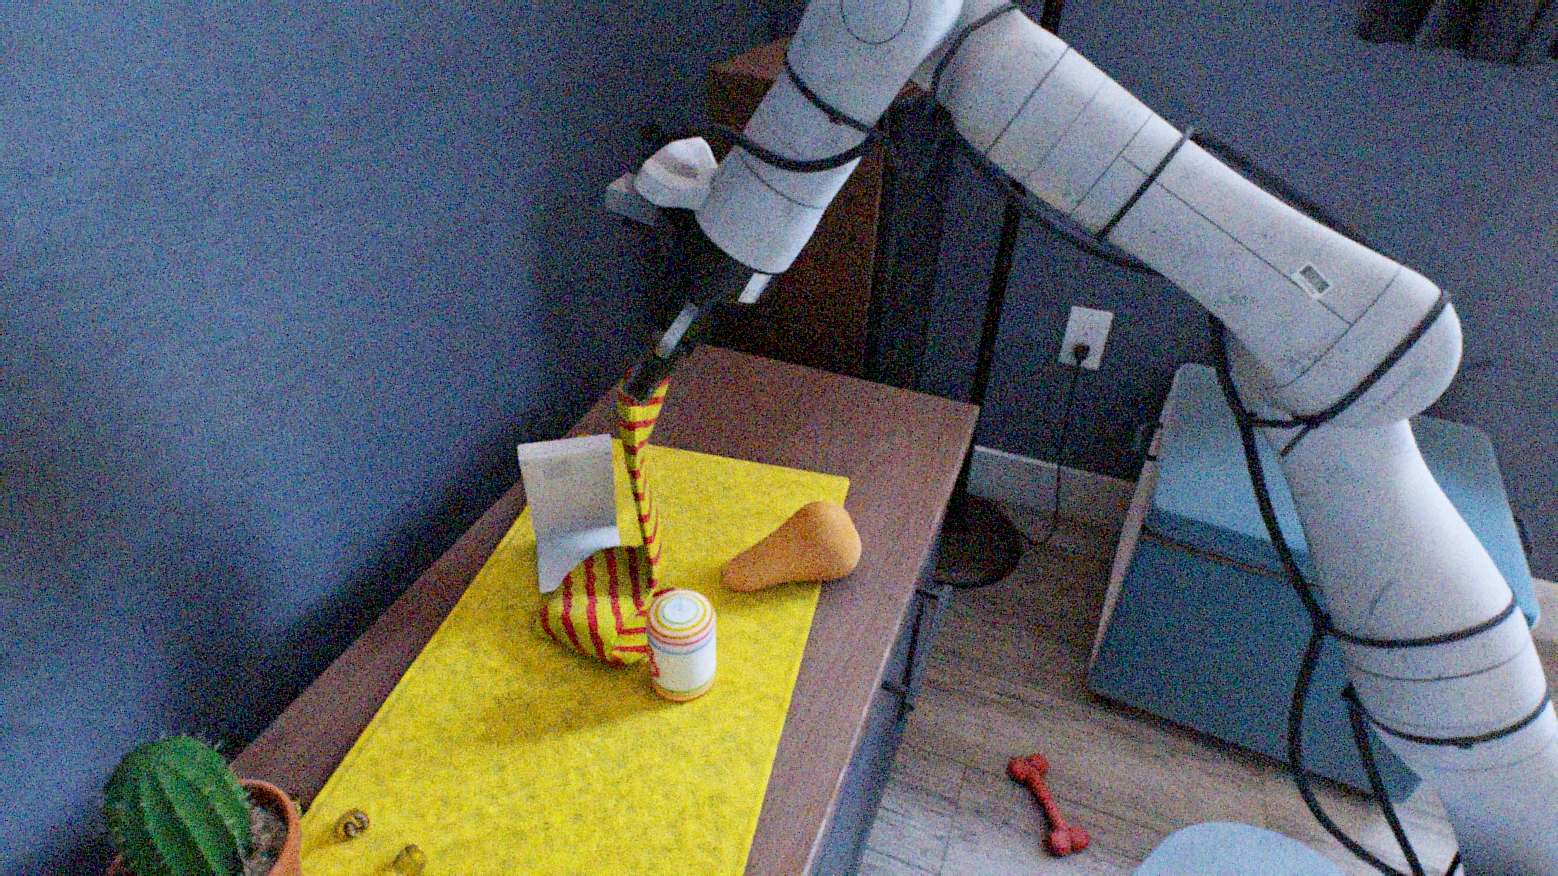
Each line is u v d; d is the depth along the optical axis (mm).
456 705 671
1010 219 1367
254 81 661
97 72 563
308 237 737
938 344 1728
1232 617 1240
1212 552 1204
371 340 830
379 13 752
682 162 578
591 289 1176
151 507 665
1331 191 1350
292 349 749
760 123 544
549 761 635
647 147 590
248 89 658
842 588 784
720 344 1242
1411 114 1265
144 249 615
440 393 939
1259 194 474
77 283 580
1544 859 568
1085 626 1587
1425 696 520
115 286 603
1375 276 464
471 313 956
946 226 1596
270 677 813
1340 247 467
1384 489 539
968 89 495
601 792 616
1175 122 1376
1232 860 933
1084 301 1577
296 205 719
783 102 528
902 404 1022
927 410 1014
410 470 924
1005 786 1328
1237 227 472
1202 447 1313
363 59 748
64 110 551
